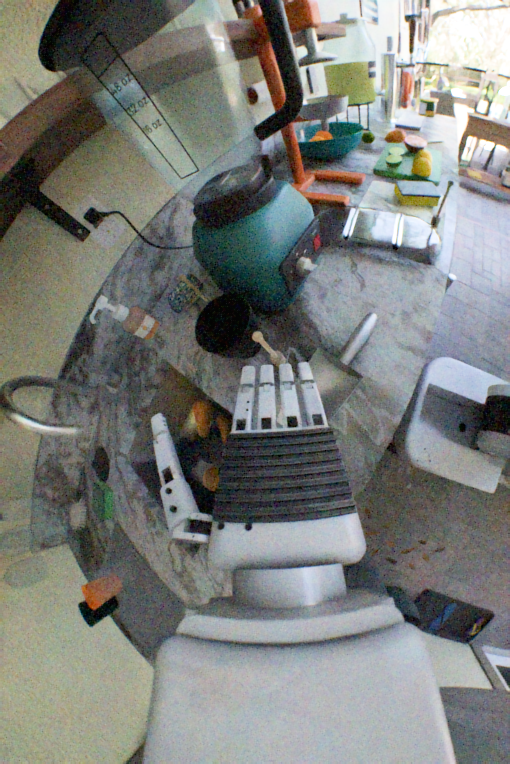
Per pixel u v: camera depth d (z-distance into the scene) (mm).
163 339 417
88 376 373
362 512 900
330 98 201
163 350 407
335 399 265
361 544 63
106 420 421
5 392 137
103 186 228
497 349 858
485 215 1063
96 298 325
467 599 459
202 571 246
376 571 707
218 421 511
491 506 635
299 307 331
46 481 307
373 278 303
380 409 249
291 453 106
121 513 331
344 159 440
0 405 124
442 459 576
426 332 254
